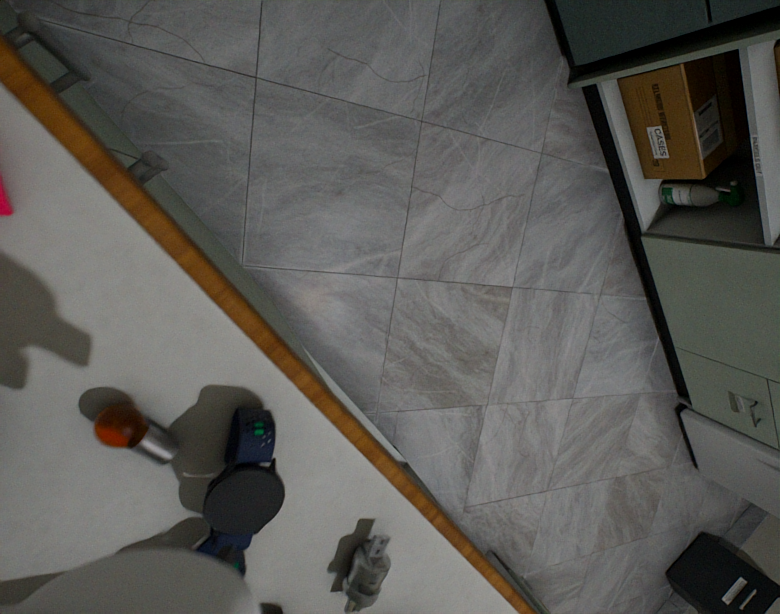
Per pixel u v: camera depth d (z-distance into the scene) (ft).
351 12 3.487
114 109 3.025
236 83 3.290
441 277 4.541
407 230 4.230
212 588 0.400
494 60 4.119
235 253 3.626
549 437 5.994
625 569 7.944
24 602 0.379
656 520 7.928
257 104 3.388
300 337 4.072
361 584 1.025
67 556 0.803
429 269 4.454
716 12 3.104
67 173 0.649
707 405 6.420
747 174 4.937
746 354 5.112
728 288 4.667
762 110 3.426
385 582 1.171
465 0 3.846
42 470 0.746
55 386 0.719
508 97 4.290
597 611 7.935
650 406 6.827
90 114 1.769
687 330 5.647
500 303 4.969
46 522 0.771
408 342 4.591
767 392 5.265
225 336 0.814
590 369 5.961
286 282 3.875
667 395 6.944
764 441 5.946
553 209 4.917
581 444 6.345
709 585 8.135
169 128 3.190
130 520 0.833
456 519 5.663
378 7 3.562
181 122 3.211
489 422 5.422
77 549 0.807
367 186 3.942
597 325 5.772
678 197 4.863
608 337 5.935
